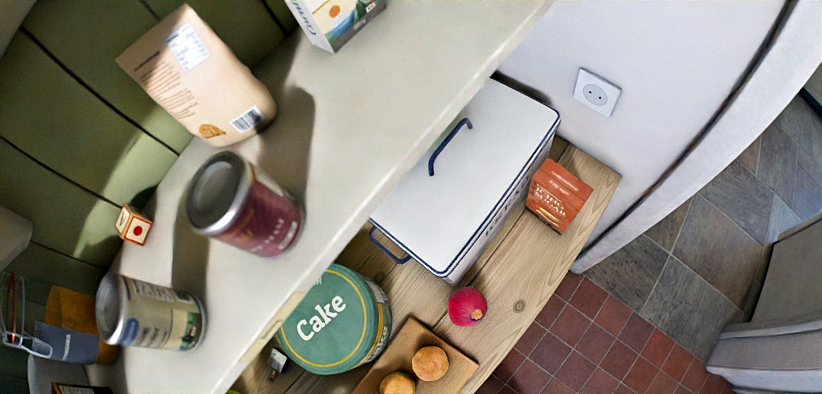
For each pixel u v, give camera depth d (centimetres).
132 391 22.3
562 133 70.8
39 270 20.2
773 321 68.5
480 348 58.8
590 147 66.8
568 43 48.4
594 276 136.8
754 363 66.8
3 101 11.5
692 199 135.7
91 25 17.2
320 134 28.4
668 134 45.8
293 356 54.7
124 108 24.7
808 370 34.4
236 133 29.0
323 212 25.2
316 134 28.5
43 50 13.9
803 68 15.9
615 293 130.9
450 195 52.4
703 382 98.1
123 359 24.1
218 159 20.0
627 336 121.3
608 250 95.1
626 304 127.5
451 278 55.8
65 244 23.3
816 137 112.4
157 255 28.1
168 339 19.5
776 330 63.0
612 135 58.2
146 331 17.4
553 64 55.3
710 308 111.9
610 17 37.9
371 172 25.6
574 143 70.3
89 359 20.3
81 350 19.2
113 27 19.3
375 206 26.0
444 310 63.5
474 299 56.5
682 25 29.4
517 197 62.5
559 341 129.6
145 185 31.0
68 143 20.3
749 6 19.1
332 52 32.4
